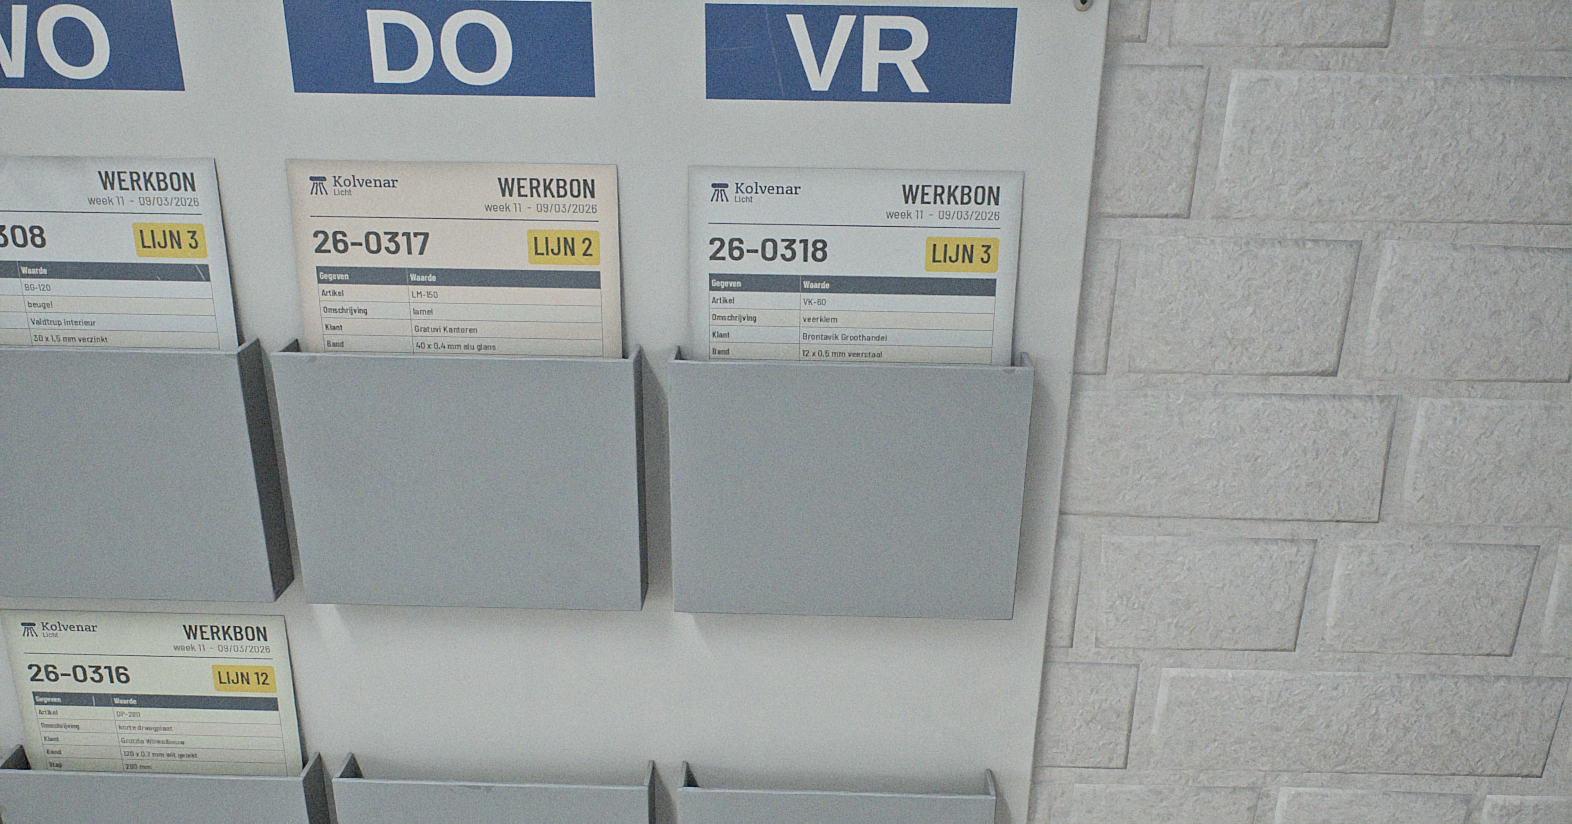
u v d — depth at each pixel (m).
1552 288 0.576
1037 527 0.617
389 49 0.542
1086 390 0.603
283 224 0.572
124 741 0.674
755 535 0.595
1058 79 0.539
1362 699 0.660
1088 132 0.547
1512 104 0.546
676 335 0.586
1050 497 0.611
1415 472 0.610
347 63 0.545
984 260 0.566
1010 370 0.562
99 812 0.666
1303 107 0.549
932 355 0.581
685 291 0.578
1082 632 0.652
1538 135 0.550
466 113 0.552
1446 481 0.611
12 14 0.541
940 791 0.676
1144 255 0.576
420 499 0.594
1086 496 0.621
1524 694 0.656
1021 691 0.652
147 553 0.608
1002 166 0.553
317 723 0.672
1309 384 0.599
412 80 0.547
